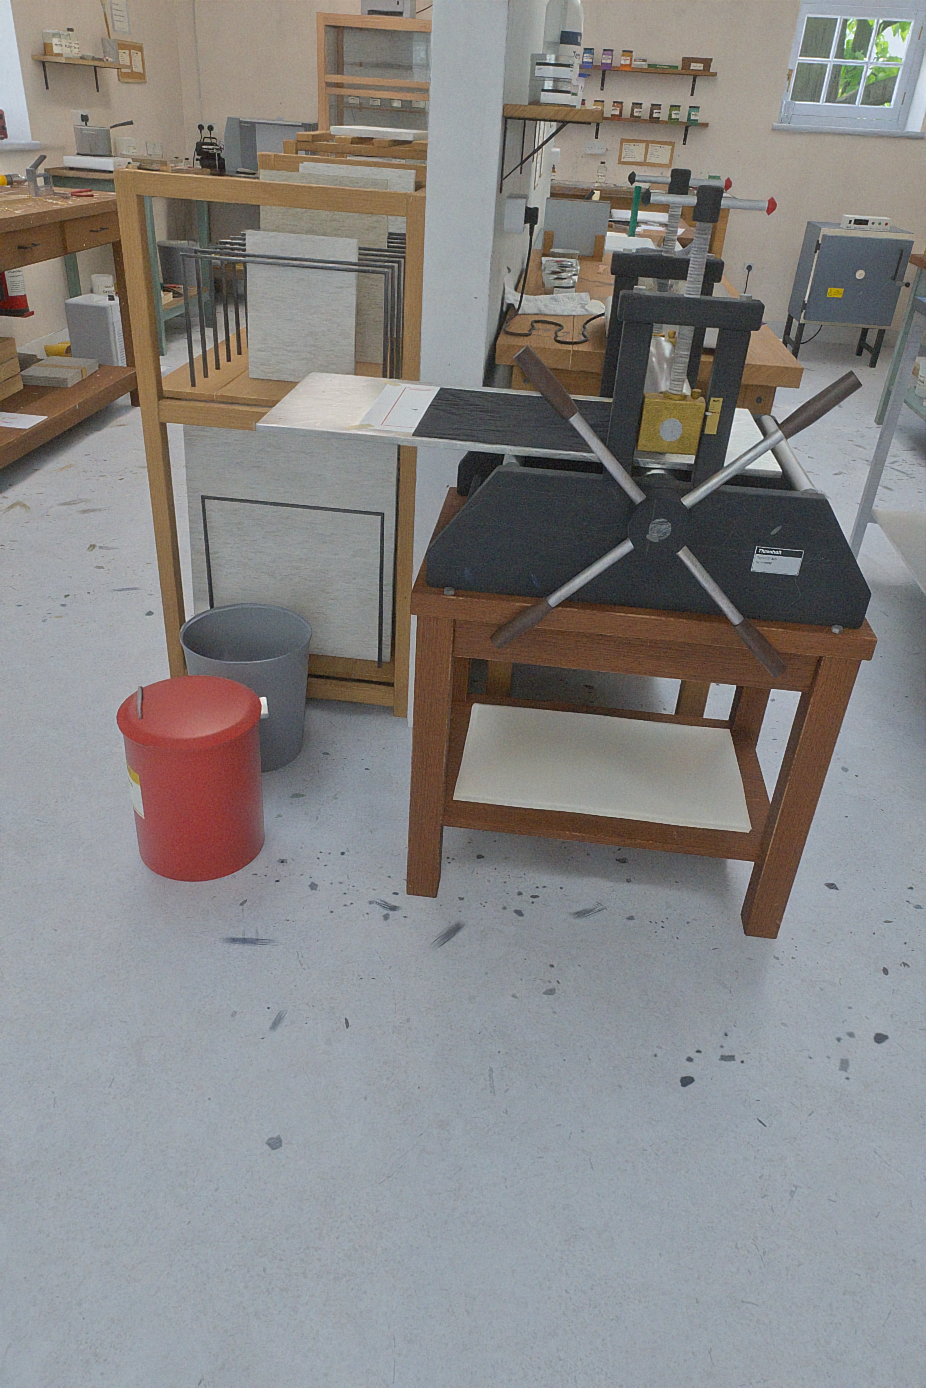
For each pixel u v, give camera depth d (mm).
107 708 2377
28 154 4930
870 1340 1242
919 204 6578
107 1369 1163
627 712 2156
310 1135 1433
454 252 1832
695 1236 1339
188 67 6631
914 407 4656
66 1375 1156
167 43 6410
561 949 1779
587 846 2034
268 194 1856
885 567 3449
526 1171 1404
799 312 6299
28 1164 1372
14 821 1997
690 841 1781
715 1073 1568
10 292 4641
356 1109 1473
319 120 6171
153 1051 1541
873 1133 1494
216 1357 1180
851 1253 1334
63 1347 1181
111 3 5604
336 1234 1312
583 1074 1551
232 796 1810
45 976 1658
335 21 5905
